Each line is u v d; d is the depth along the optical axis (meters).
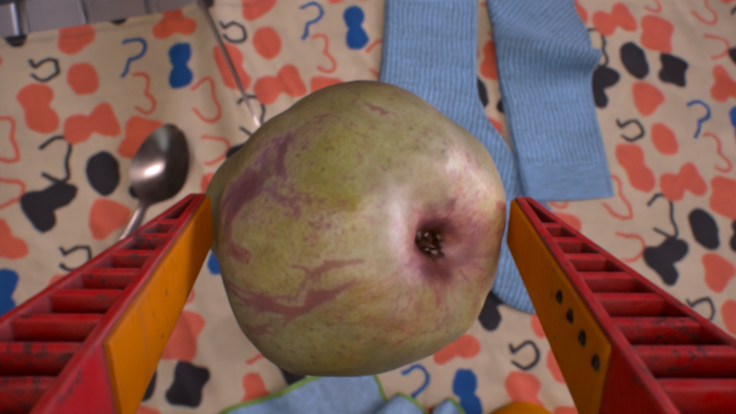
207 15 0.471
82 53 0.489
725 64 0.571
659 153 0.537
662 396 0.080
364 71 0.519
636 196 0.524
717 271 0.516
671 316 0.104
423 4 0.537
